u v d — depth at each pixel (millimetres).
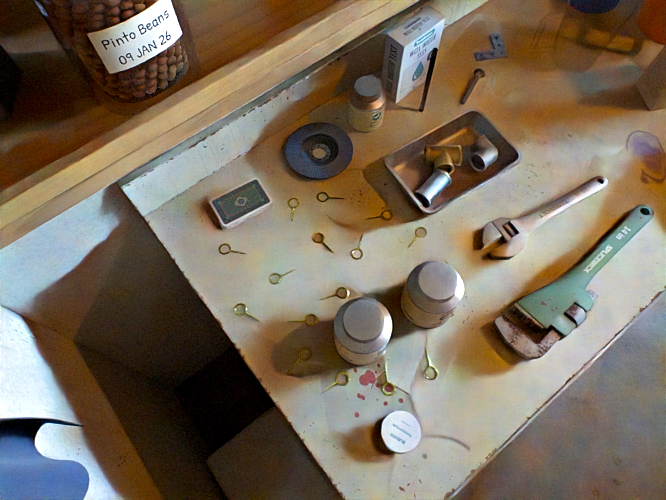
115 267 873
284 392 675
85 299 886
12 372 650
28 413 617
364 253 760
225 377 1550
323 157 831
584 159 827
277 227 781
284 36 392
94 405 841
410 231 775
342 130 843
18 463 423
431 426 654
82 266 812
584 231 771
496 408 663
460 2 924
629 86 892
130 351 1154
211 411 1507
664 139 842
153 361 1282
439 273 640
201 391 1532
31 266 736
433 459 637
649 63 914
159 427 1119
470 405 665
